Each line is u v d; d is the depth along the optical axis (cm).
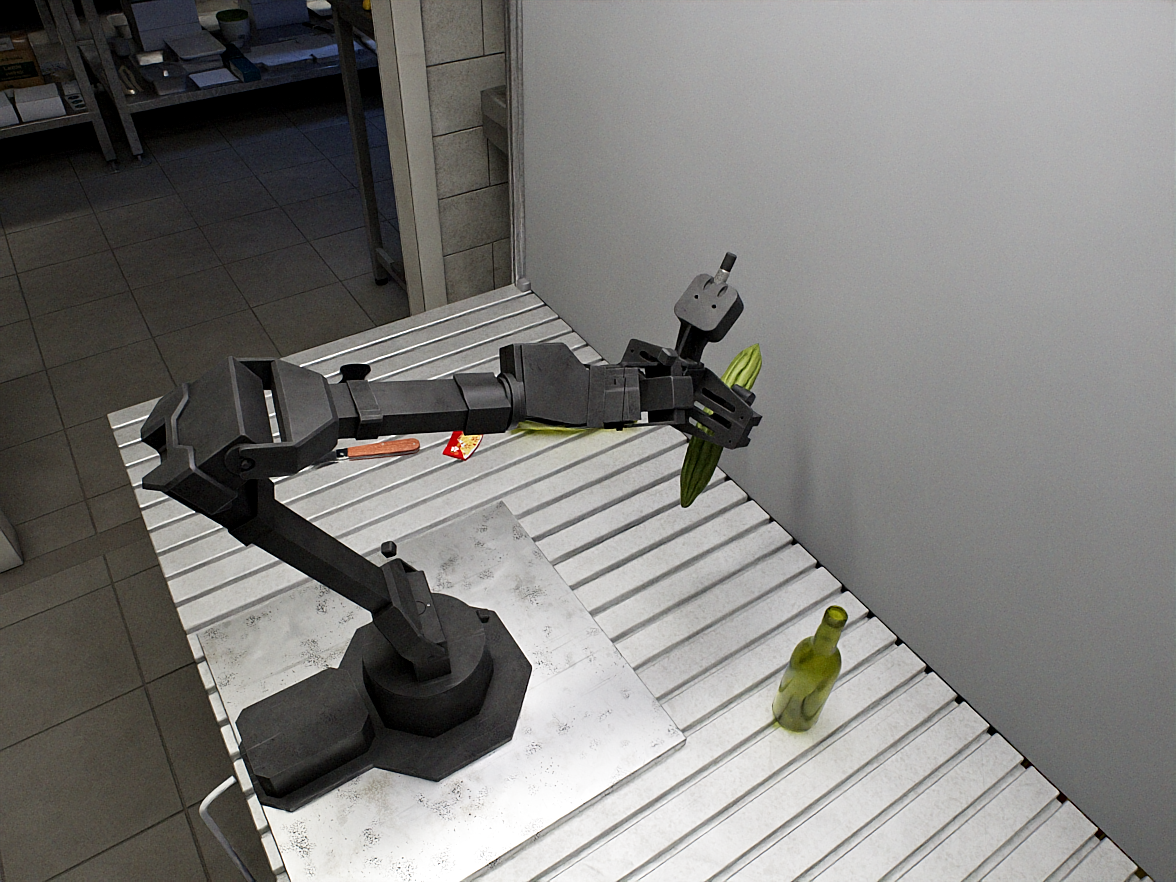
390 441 116.8
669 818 81.2
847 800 83.0
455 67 174.2
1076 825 81.7
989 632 84.8
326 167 332.8
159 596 181.7
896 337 81.2
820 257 85.9
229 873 141.1
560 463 116.2
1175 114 54.0
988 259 69.7
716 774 84.6
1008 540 78.6
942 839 81.6
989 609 83.7
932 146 70.2
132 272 273.7
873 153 75.6
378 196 316.6
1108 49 56.0
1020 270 67.6
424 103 174.5
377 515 108.1
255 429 55.1
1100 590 72.0
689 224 102.4
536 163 129.2
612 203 115.2
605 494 112.2
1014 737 87.1
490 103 173.4
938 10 65.3
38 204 304.8
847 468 94.2
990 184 67.0
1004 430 74.5
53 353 241.6
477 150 189.3
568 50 110.6
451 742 83.6
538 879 77.6
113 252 282.7
